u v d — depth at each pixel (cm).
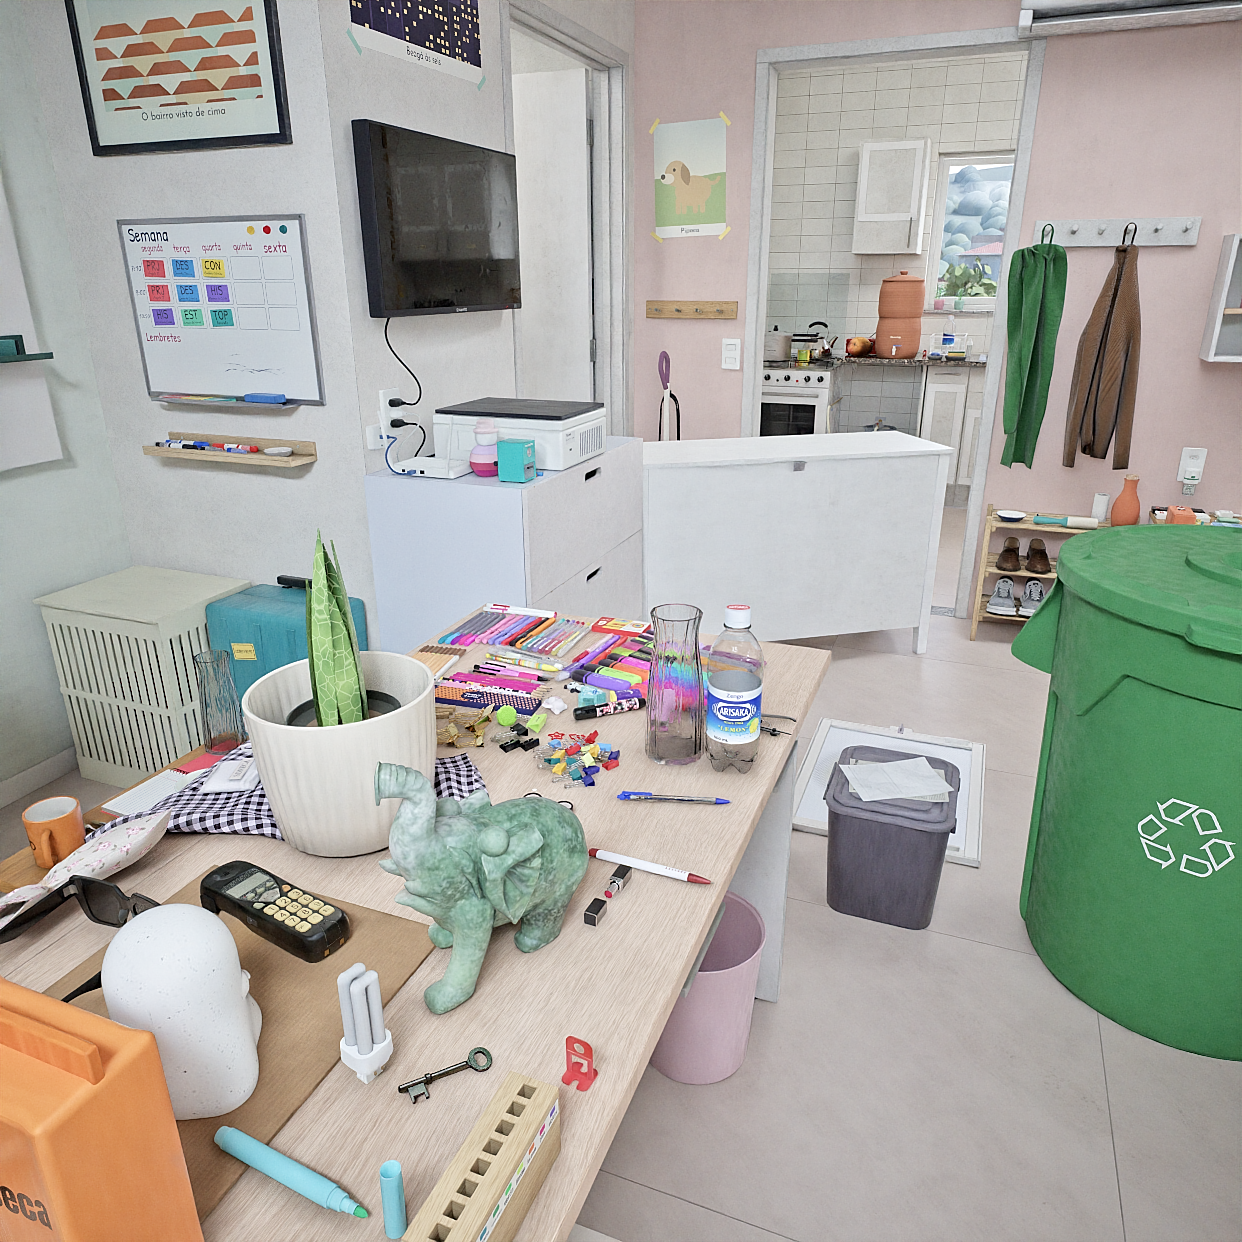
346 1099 72.1
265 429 244.2
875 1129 155.1
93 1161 50.4
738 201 364.3
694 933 90.1
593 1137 68.8
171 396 246.2
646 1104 159.9
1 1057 51.7
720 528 311.5
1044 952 190.0
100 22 220.6
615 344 388.3
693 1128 155.4
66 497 256.8
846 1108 159.0
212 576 263.2
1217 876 155.8
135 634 236.1
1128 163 314.0
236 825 104.9
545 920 87.2
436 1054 76.2
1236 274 312.9
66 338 250.8
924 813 194.1
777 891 172.1
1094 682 163.9
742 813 110.2
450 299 249.3
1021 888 201.6
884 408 609.1
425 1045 77.1
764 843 169.6
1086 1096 161.2
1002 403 353.2
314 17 201.5
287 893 90.6
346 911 92.8
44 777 260.7
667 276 384.4
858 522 323.4
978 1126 155.6
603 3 329.6
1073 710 170.7
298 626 230.8
